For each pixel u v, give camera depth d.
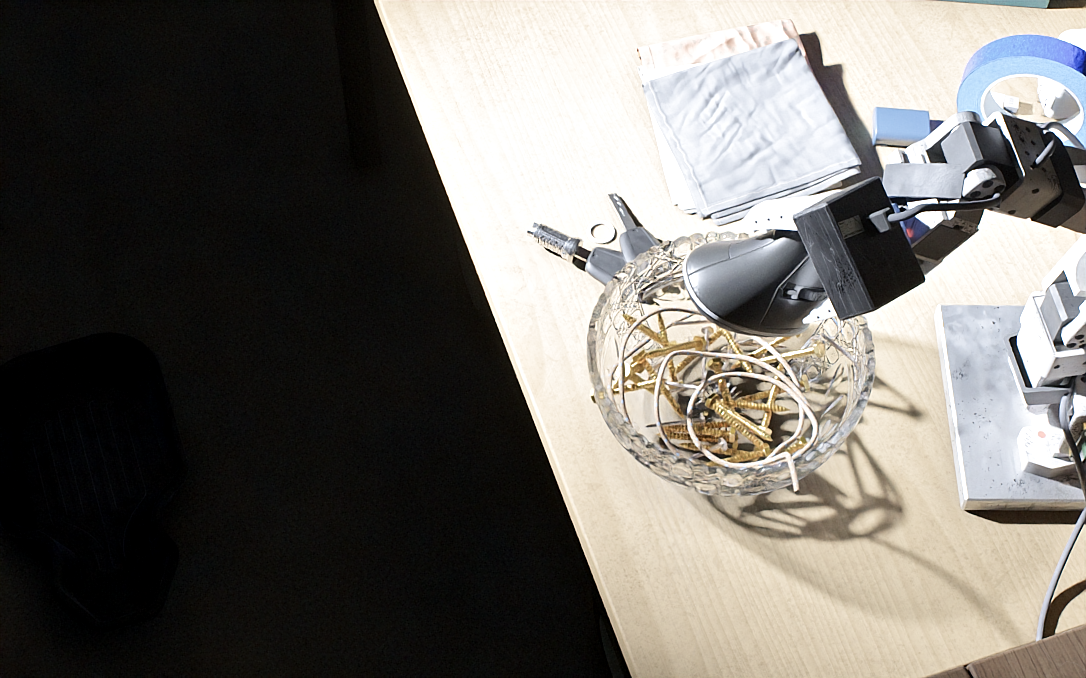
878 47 1.489
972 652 1.187
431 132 1.428
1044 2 1.511
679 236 1.375
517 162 1.412
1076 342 1.157
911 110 1.431
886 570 1.220
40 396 2.142
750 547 1.227
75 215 2.314
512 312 1.332
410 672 1.972
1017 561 1.225
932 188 1.004
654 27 1.497
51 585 1.939
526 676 1.972
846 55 1.484
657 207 1.390
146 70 2.455
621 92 1.456
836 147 1.404
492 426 2.150
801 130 1.414
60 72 2.450
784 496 1.250
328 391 2.173
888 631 1.194
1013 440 1.260
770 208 1.085
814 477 1.259
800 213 0.972
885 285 0.963
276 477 2.105
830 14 1.509
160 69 2.457
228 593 2.020
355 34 2.150
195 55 2.473
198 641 1.987
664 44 1.460
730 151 1.402
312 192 2.343
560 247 1.347
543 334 1.322
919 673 1.178
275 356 2.199
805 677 1.175
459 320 2.235
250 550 2.051
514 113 1.441
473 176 1.404
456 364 2.198
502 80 1.460
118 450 2.115
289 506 2.084
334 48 2.485
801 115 1.421
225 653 1.980
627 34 1.492
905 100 1.457
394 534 2.066
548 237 1.349
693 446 1.251
